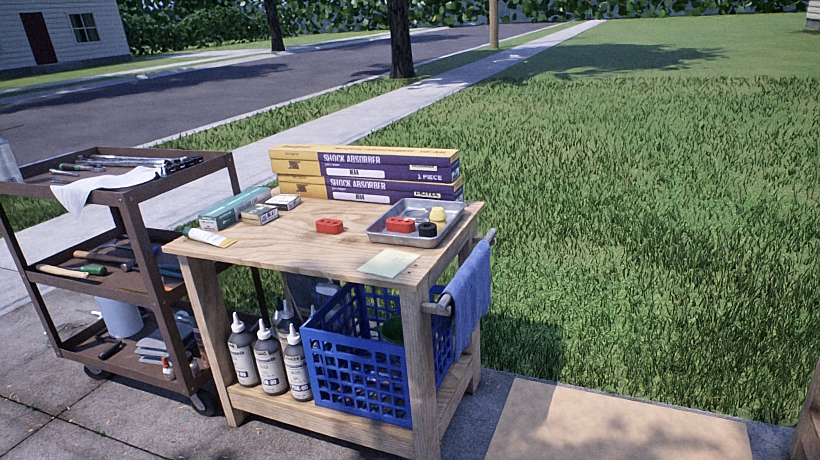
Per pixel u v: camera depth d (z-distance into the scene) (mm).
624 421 1606
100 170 1727
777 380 1676
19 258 1731
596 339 1991
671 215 3027
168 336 1541
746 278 2375
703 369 1769
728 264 2472
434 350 1504
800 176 3575
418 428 1347
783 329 1942
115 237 2055
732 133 4752
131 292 1594
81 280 1717
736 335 1936
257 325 1944
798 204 3118
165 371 1702
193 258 1442
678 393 1701
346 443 1601
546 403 1702
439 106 6875
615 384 1760
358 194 1622
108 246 1968
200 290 1479
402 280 1144
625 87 7628
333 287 1644
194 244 1403
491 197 3530
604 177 3718
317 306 1785
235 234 1451
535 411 1672
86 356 1804
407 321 1206
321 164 1624
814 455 1272
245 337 1557
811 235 2696
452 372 1627
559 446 1532
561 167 4028
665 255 2591
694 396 1658
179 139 5964
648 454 1483
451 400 1538
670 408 1643
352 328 1682
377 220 1388
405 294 1174
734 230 2821
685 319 2049
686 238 2743
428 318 1271
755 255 2520
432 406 1373
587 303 2260
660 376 1761
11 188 1544
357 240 1360
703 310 2149
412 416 1337
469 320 1335
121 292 1546
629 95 6865
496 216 3189
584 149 4495
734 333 1940
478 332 1739
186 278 1458
